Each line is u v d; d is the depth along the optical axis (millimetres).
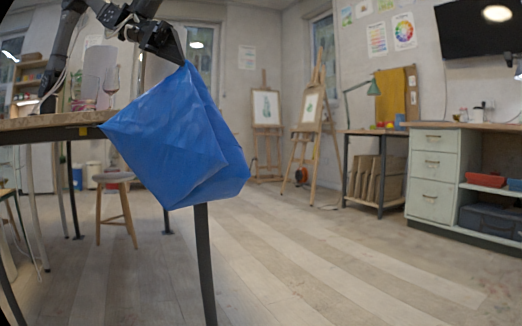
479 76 1655
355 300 1021
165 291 1065
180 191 500
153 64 621
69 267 1092
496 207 1449
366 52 2832
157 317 863
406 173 2312
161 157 488
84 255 1274
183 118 505
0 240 735
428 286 1037
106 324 742
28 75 2605
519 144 1369
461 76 1822
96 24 3059
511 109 1421
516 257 1056
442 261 1262
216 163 538
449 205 1550
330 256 1497
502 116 1509
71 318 702
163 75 627
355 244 1657
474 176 1428
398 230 1858
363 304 983
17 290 711
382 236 1764
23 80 2395
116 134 457
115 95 3394
